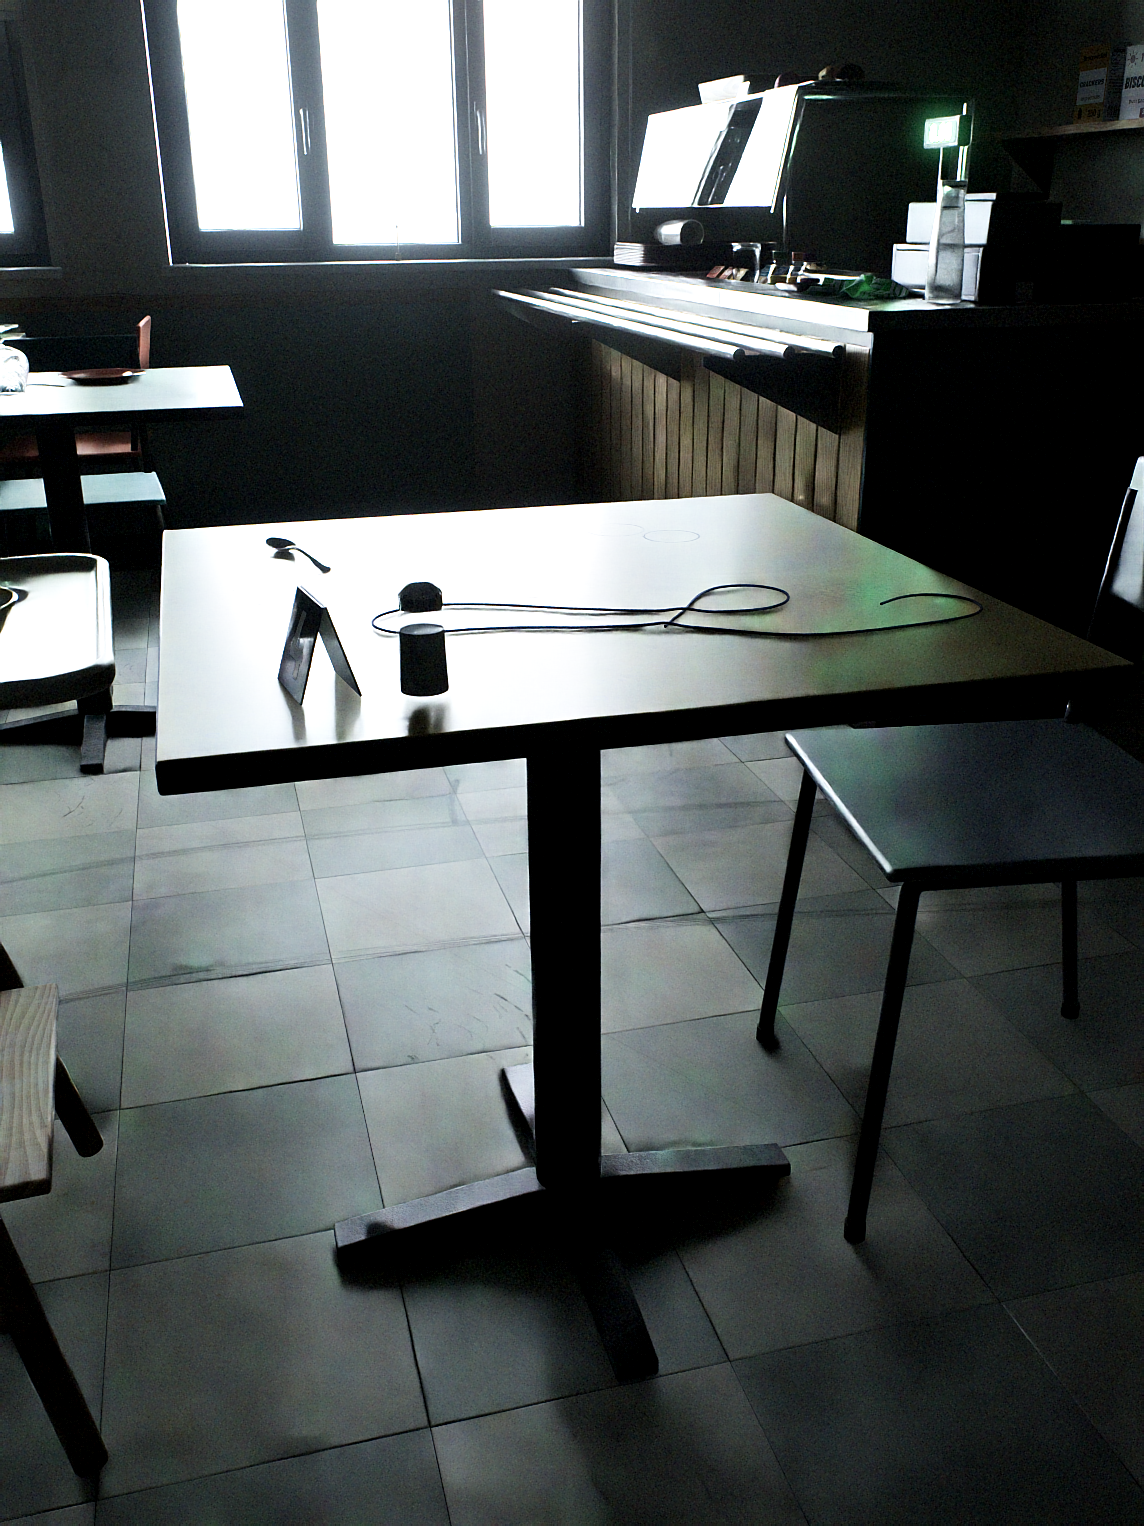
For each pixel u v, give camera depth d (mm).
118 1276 1525
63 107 4099
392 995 2066
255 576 1384
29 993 1525
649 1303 1480
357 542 1522
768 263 4370
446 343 4619
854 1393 1366
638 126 4538
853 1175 1673
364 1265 1537
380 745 955
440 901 2345
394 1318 1463
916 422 2726
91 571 1392
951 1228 1585
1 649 1147
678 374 3698
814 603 1272
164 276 4332
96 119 4132
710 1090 1836
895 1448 1305
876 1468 1284
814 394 2785
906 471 2758
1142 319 2770
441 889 2387
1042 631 1182
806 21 4556
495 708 1011
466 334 4625
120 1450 1310
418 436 4705
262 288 4419
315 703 1025
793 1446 1308
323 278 4455
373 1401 1361
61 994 2075
